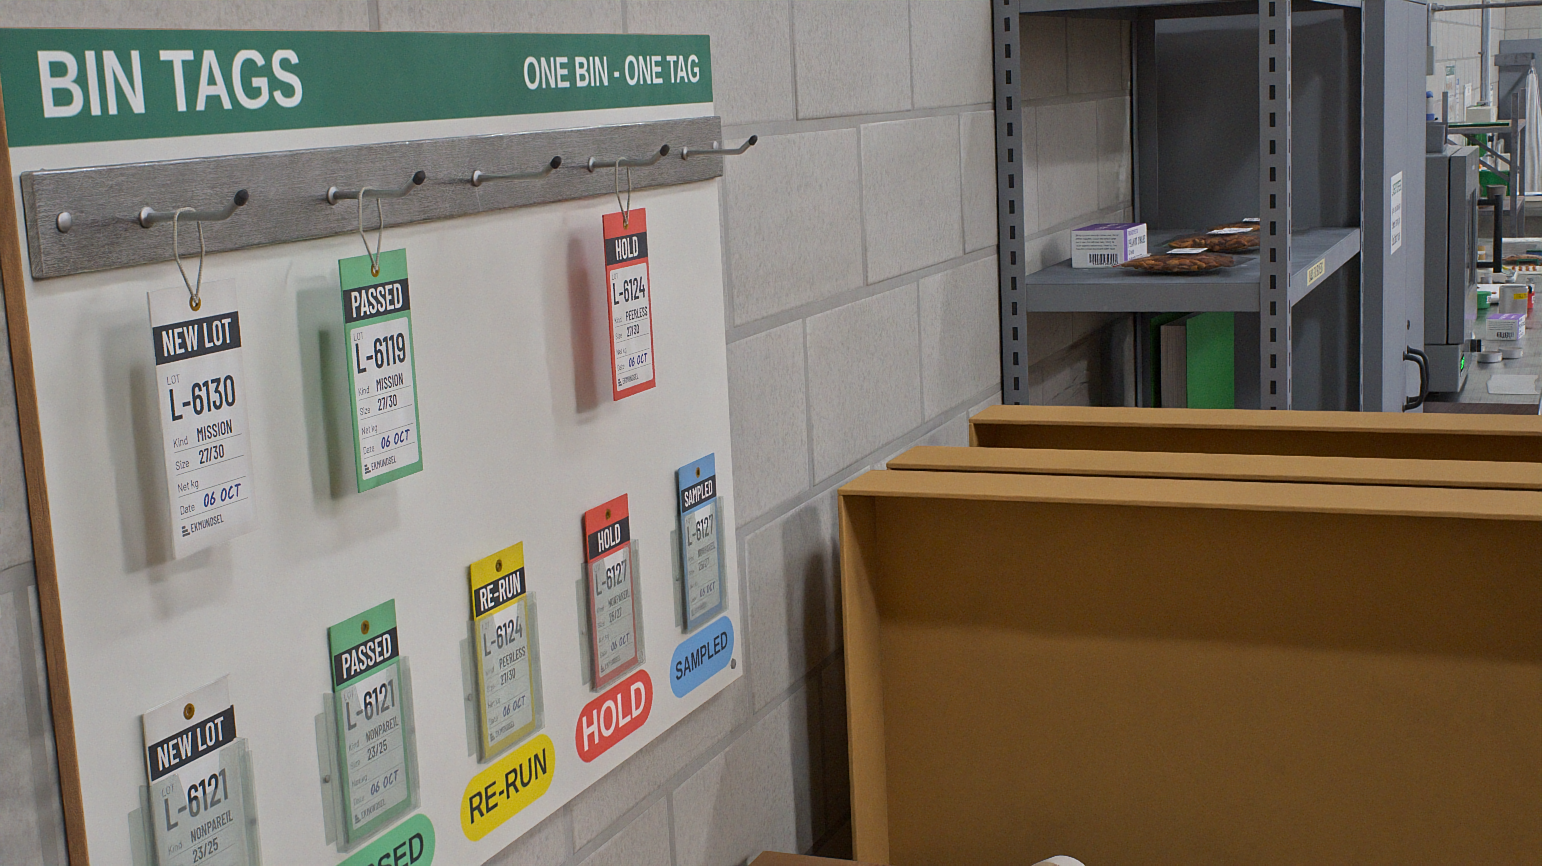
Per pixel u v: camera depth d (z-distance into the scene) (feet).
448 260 5.010
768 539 7.135
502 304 5.261
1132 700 7.169
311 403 4.492
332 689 4.593
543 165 5.380
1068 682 7.251
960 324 9.213
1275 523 6.854
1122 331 12.317
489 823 5.263
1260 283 9.262
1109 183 11.898
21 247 3.658
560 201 5.540
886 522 7.417
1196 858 7.182
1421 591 6.704
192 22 4.168
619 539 5.874
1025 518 7.202
